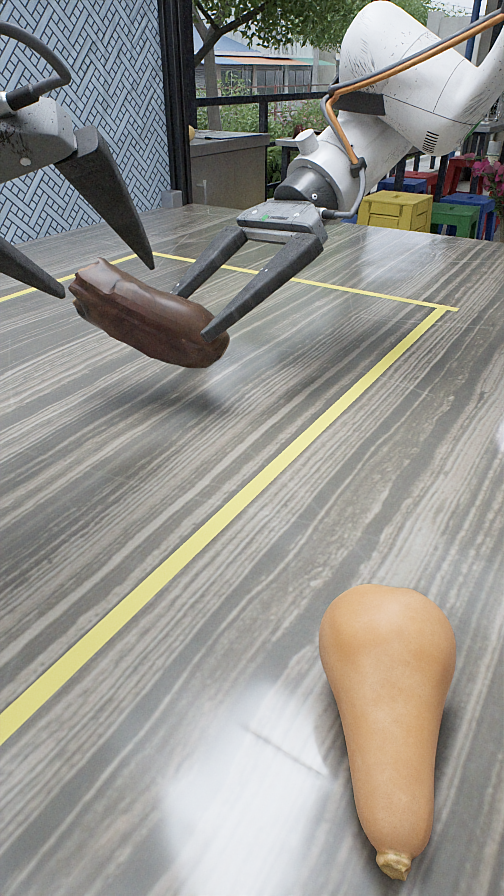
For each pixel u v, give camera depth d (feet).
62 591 1.209
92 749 0.926
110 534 1.359
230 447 1.673
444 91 1.577
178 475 1.557
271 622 1.138
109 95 3.974
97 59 3.811
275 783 0.880
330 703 0.991
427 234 3.868
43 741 0.937
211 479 1.541
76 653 1.079
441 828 0.826
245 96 10.481
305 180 1.783
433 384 2.004
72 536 1.354
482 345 2.288
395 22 1.591
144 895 0.760
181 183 4.661
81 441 1.705
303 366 2.133
